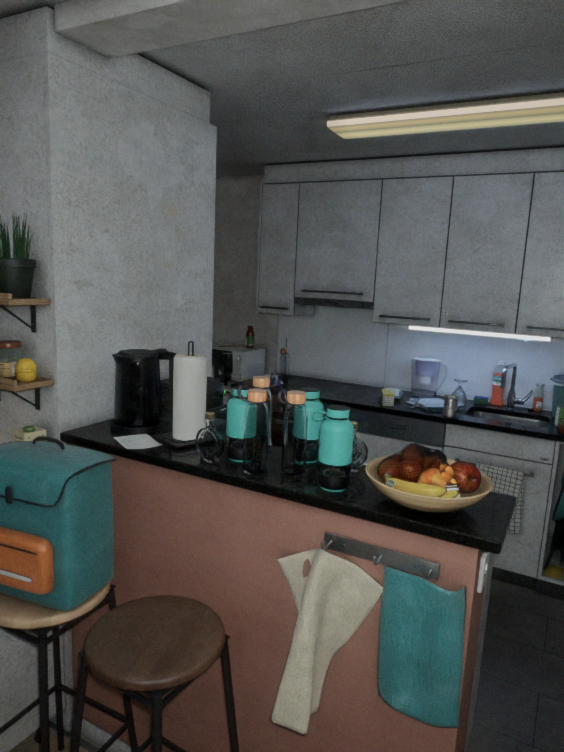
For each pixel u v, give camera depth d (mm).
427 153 3114
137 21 1466
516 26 1546
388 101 2243
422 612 1225
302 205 3506
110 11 1451
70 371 1753
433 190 3112
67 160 1645
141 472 1630
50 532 1346
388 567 1277
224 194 4170
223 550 1521
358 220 3345
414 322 3267
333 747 1436
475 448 2968
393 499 1247
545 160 2846
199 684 1637
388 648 1271
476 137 2729
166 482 1588
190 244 2197
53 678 1865
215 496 1508
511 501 1353
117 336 1912
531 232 2905
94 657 1232
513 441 2870
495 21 1523
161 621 1376
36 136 1610
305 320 3984
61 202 1645
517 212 2924
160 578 1653
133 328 1976
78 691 1300
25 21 1573
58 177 1625
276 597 1457
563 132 2572
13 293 1612
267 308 3732
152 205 1982
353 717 1393
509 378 3375
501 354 3378
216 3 1348
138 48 1645
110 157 1787
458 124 2273
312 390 1542
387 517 1246
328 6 1338
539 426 3174
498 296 3026
